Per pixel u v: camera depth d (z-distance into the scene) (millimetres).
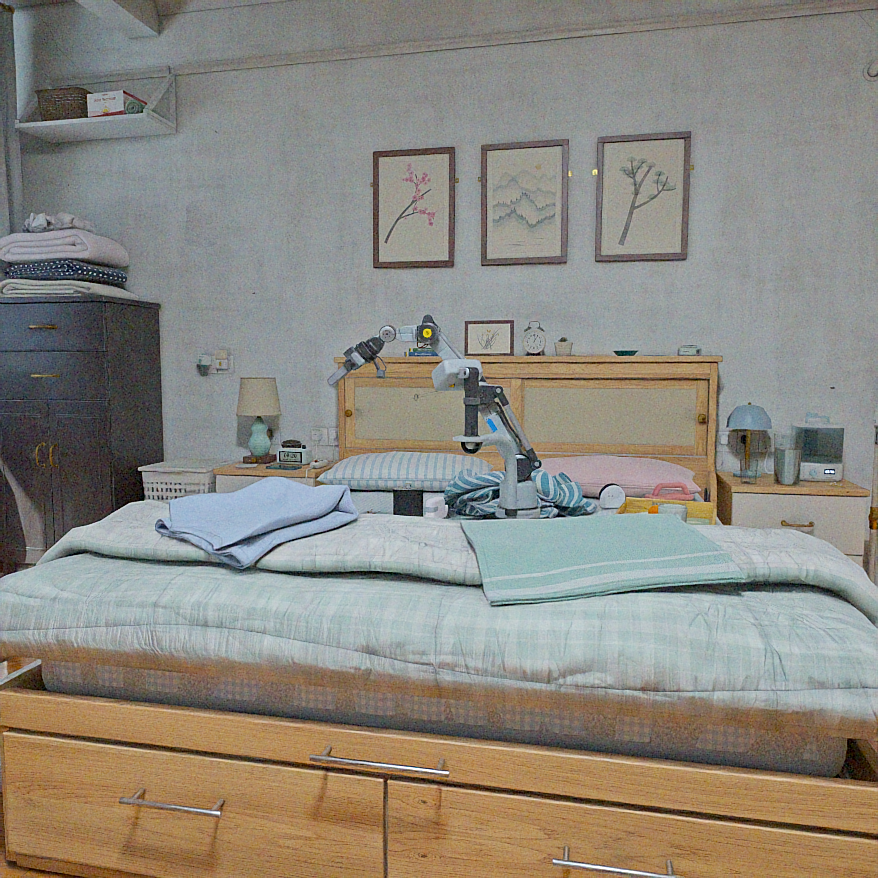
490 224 3251
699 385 2962
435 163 3279
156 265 3631
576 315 3217
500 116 3211
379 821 1262
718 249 3069
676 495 2408
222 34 3451
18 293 3370
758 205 3021
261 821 1312
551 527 1507
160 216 3603
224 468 3223
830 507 2691
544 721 1231
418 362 3181
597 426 3066
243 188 3497
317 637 1228
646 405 3016
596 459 2704
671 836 1156
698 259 3089
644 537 1421
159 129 3482
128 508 1770
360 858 1276
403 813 1251
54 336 3306
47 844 1419
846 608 1257
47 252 3318
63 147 3683
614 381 3032
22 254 3330
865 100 2904
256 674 1262
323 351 3484
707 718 1105
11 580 1398
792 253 3009
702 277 3092
